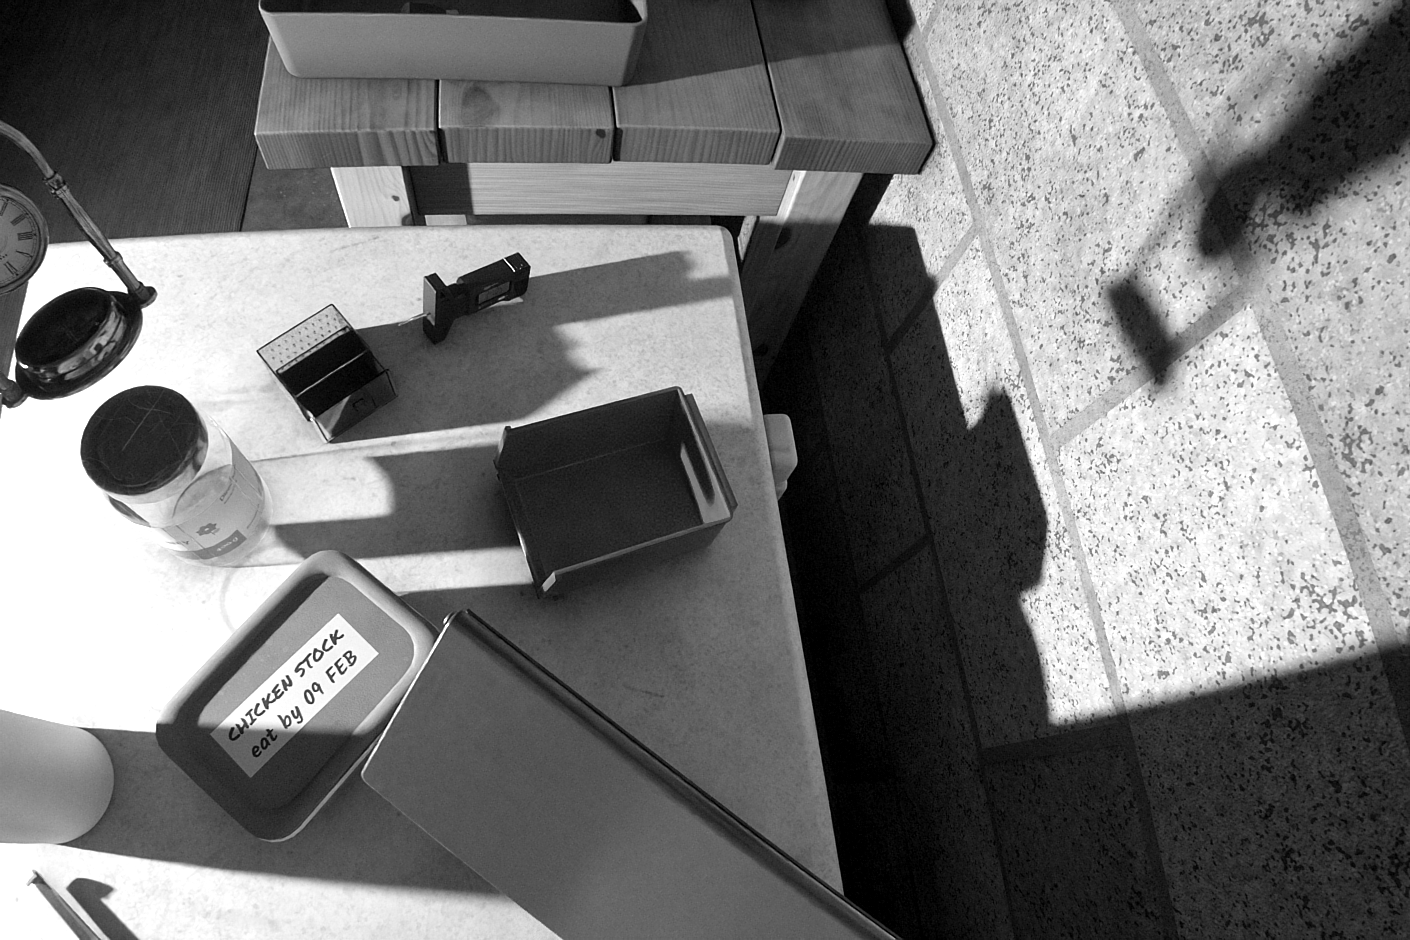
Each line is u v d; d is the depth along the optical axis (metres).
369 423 0.611
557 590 0.569
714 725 0.578
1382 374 0.369
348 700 0.477
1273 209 0.423
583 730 0.246
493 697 0.251
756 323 1.108
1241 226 0.447
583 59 0.693
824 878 0.555
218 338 0.613
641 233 0.716
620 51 0.688
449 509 0.599
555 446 0.588
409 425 0.616
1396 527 0.368
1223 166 0.454
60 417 0.569
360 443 0.605
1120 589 0.576
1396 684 0.371
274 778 0.454
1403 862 0.363
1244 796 0.469
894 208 0.887
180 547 0.507
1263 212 0.430
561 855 0.259
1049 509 0.654
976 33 0.696
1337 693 0.404
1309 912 0.420
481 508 0.604
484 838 0.265
